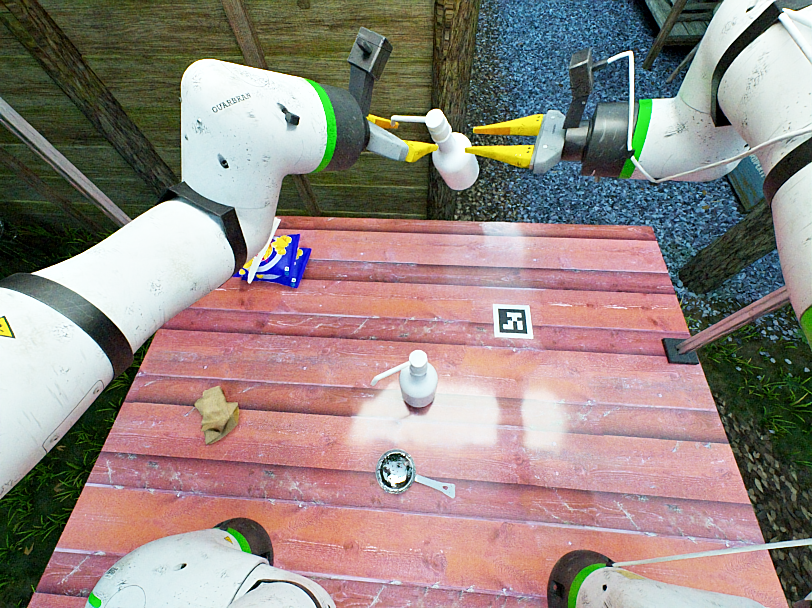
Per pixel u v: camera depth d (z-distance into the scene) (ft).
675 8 7.329
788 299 1.799
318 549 2.047
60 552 2.093
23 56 3.654
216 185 1.164
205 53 3.495
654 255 2.970
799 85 0.915
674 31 7.786
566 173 6.816
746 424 4.419
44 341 0.747
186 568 1.400
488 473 2.207
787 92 0.936
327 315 2.809
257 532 2.032
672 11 7.418
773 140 0.929
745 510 2.063
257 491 2.208
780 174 0.901
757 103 1.007
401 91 3.654
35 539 4.109
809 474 4.130
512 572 1.961
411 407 2.426
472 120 7.659
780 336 4.973
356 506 2.146
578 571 1.797
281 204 5.317
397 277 2.962
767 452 4.258
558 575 1.885
